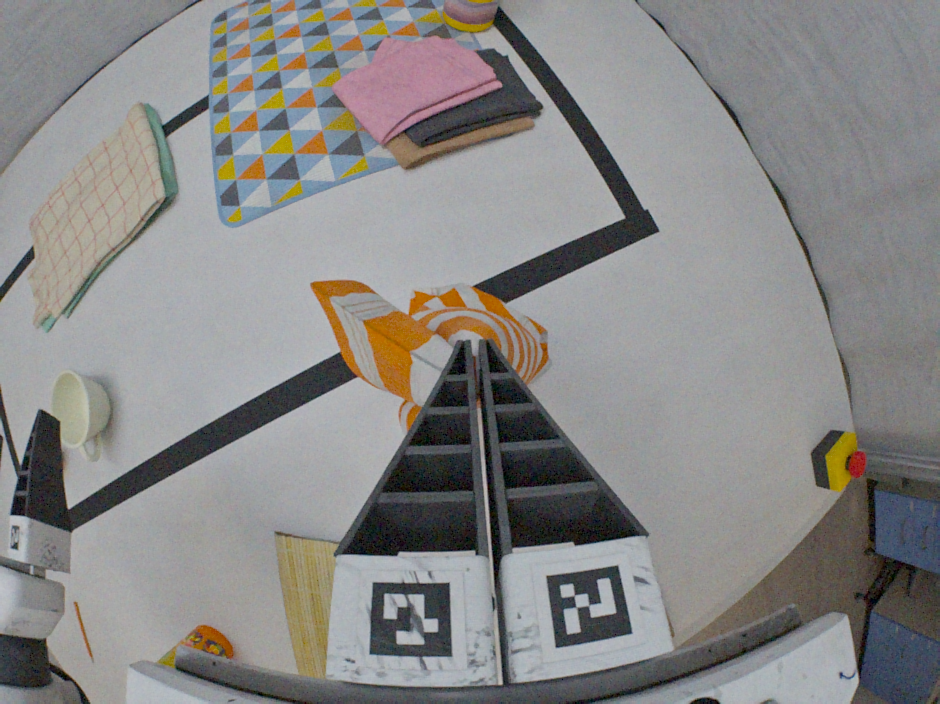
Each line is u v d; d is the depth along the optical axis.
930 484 0.913
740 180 0.450
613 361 0.416
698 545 0.415
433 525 0.077
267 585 0.367
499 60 0.409
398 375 0.146
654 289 0.425
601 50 0.443
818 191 0.388
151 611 0.344
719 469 0.422
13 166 0.340
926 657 0.641
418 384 0.137
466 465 0.082
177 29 0.388
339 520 0.381
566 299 0.414
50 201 0.319
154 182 0.342
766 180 0.457
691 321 0.428
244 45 0.394
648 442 0.415
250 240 0.388
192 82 0.388
